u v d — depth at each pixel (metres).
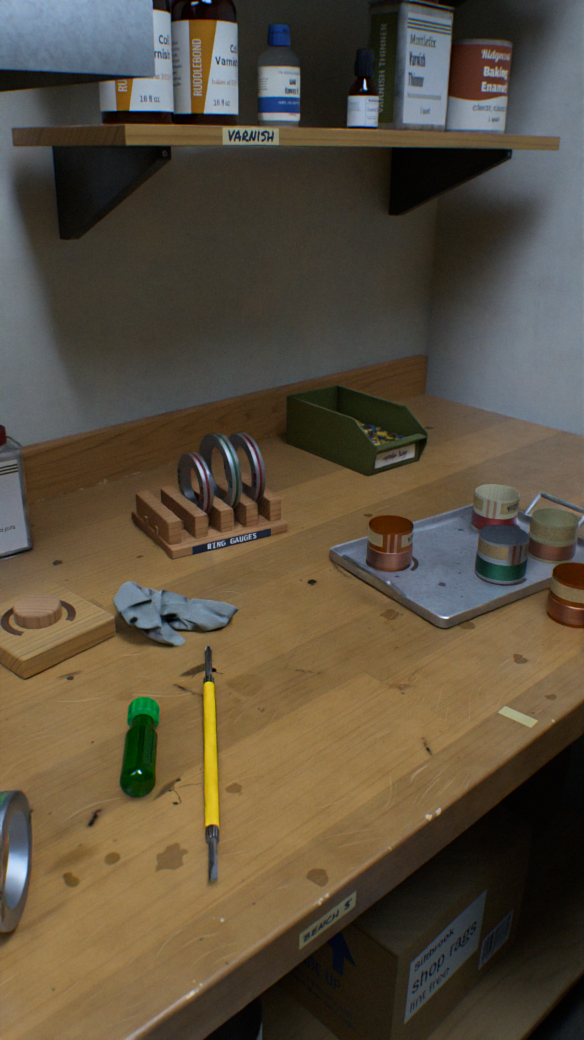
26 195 0.980
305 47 1.180
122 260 1.092
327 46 1.205
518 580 0.887
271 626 0.811
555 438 1.333
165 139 0.793
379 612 0.837
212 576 0.902
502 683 0.728
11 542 0.933
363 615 0.831
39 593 0.820
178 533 0.942
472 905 1.079
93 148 0.916
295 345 1.346
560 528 0.908
